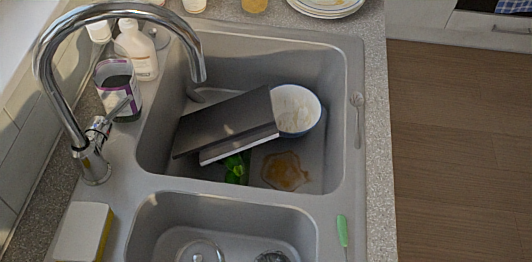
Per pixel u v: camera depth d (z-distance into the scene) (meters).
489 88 2.120
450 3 2.015
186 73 1.055
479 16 2.051
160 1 1.011
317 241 0.700
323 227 0.712
